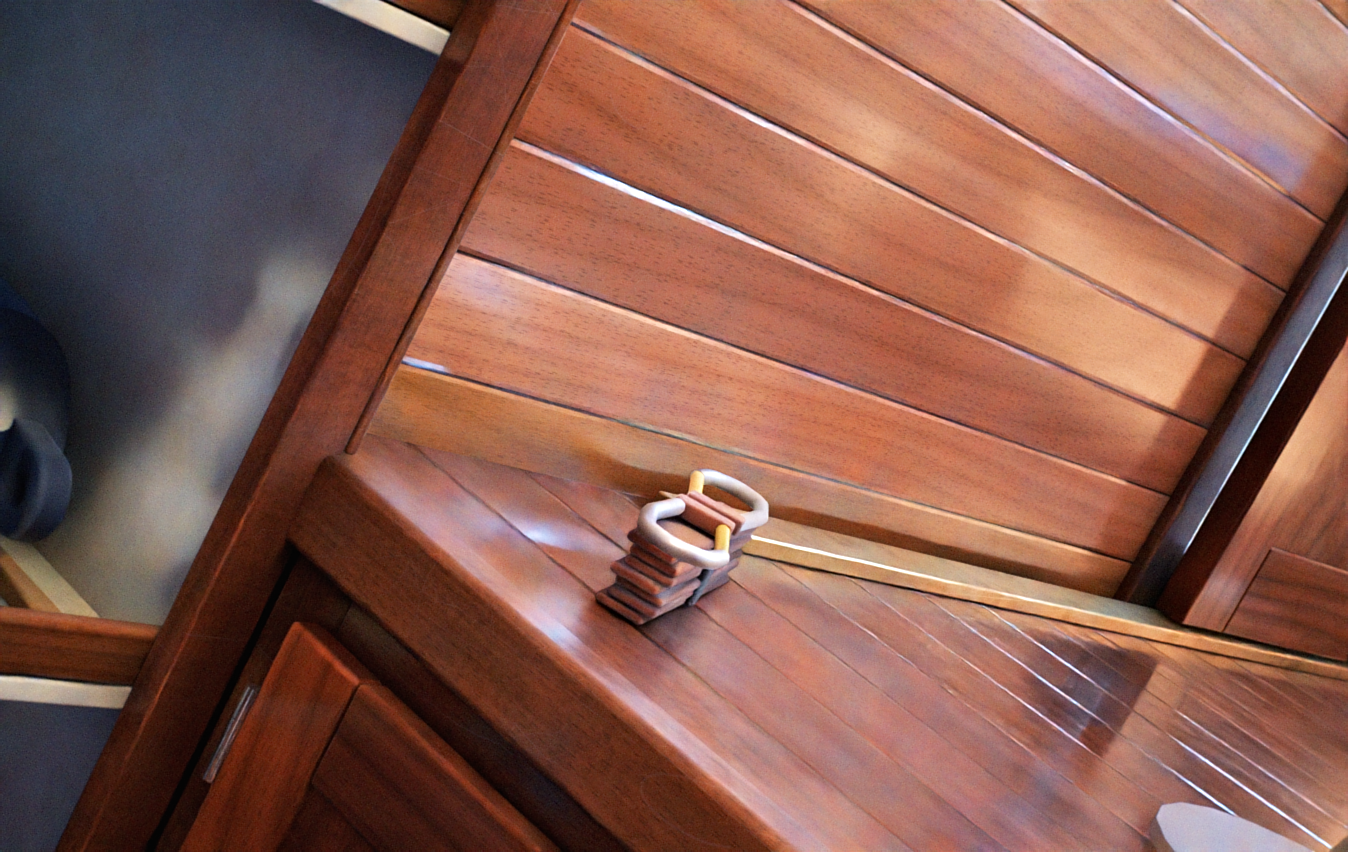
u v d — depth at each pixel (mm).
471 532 1007
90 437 1108
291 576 1017
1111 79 1393
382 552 965
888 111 1249
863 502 1434
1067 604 1586
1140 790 1197
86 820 1016
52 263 1154
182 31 1118
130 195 1122
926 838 913
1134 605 1748
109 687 1005
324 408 985
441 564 942
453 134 958
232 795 987
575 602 984
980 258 1389
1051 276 1459
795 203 1231
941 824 944
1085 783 1148
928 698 1151
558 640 905
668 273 1185
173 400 1071
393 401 1087
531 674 899
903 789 965
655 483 1268
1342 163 1673
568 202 1104
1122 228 1493
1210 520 1750
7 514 974
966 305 1404
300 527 1001
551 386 1164
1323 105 1607
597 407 1199
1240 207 1594
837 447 1381
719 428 1285
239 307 1052
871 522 1453
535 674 898
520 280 1108
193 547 1043
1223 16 1450
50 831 1075
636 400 1219
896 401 1402
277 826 966
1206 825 1138
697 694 944
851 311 1320
